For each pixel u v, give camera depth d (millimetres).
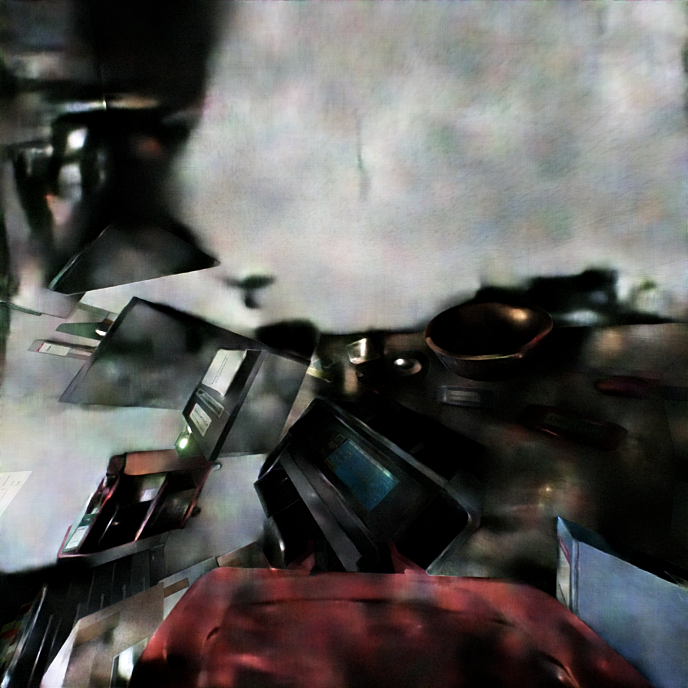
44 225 175
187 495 1809
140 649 716
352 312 453
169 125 165
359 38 103
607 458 221
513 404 290
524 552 230
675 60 89
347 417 302
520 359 225
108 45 128
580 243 178
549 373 280
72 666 640
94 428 1635
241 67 123
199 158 187
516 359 222
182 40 118
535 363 293
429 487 200
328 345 639
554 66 98
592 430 195
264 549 1232
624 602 153
